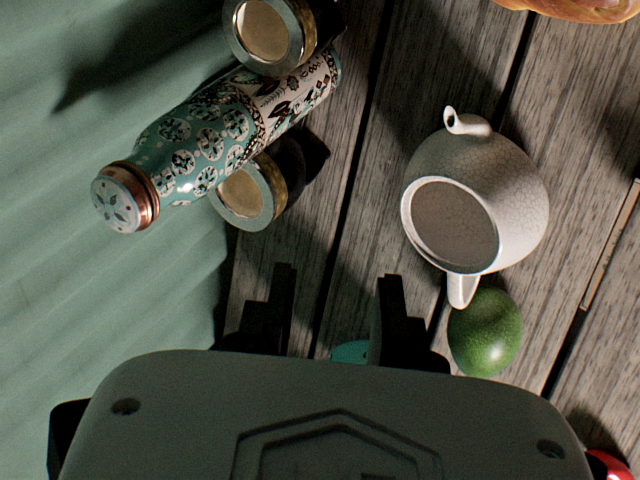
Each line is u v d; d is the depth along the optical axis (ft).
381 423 0.567
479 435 0.569
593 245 2.526
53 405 2.799
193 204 3.175
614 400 2.682
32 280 2.492
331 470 0.516
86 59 2.258
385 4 2.629
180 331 3.408
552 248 2.605
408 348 0.757
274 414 0.564
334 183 2.984
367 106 2.853
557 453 0.575
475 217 2.677
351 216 2.997
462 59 2.539
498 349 2.589
